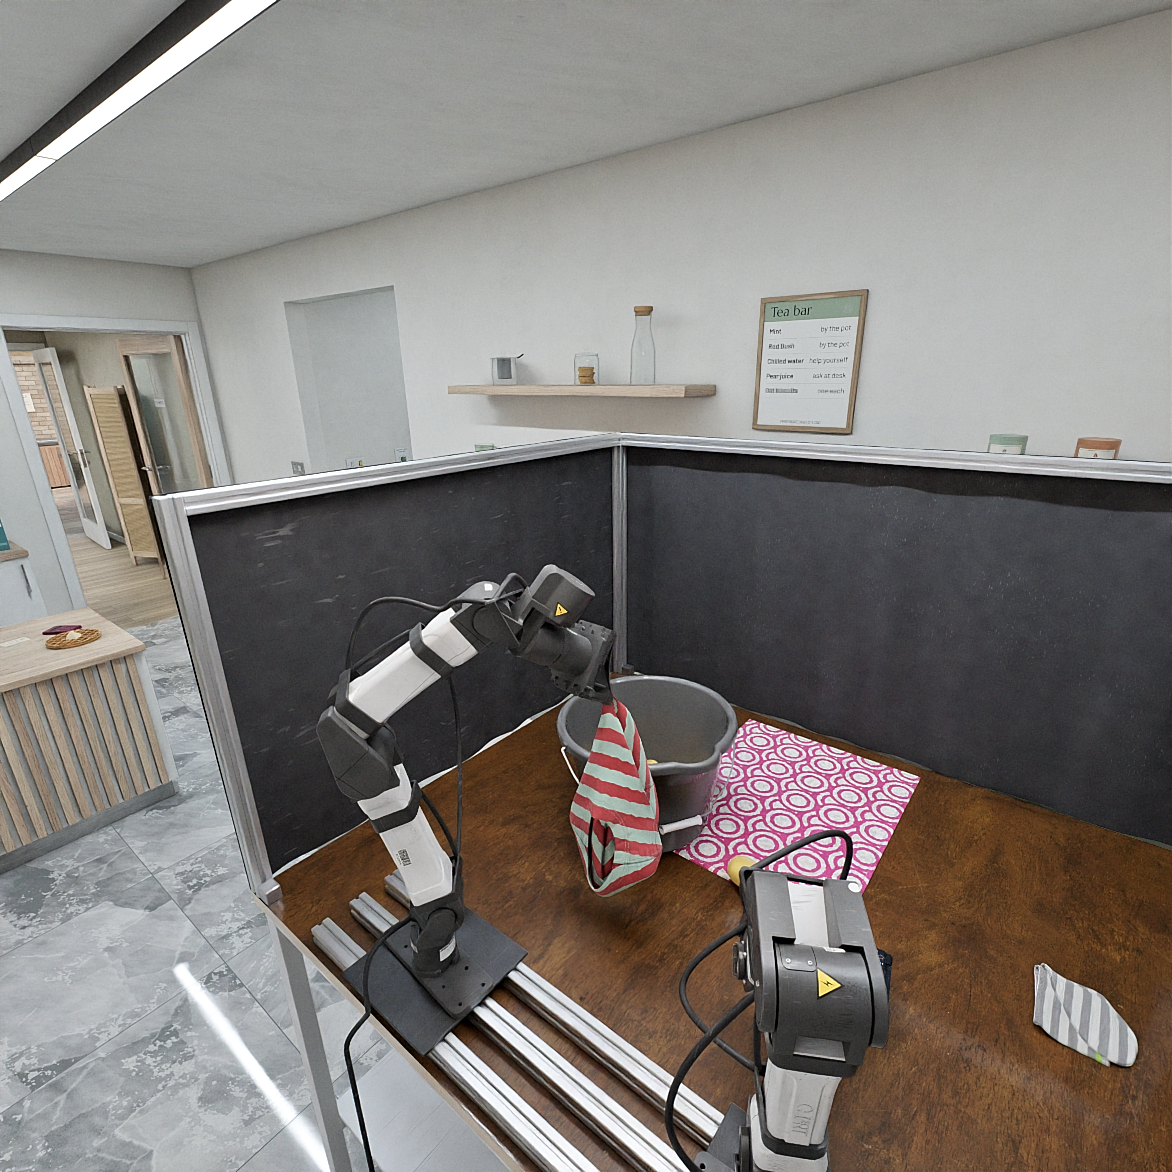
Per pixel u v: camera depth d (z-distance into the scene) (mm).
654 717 1376
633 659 1924
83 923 2120
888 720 1479
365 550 1194
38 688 2275
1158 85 1398
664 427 2403
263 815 1134
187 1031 1764
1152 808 1202
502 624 742
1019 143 1565
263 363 4102
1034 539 1200
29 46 1436
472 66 1563
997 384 1727
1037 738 1293
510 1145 754
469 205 2690
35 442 3897
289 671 1113
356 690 763
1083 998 897
